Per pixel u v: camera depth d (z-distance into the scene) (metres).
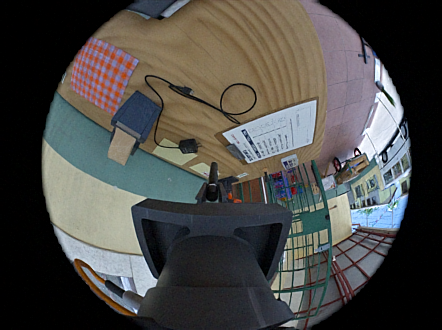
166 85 0.178
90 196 0.156
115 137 0.140
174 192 0.456
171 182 0.460
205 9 0.053
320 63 0.118
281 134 0.325
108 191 0.221
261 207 0.068
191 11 0.052
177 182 0.488
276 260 0.058
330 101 0.827
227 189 0.600
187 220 0.053
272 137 0.338
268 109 0.250
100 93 0.122
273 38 0.102
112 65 0.085
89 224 0.118
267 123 0.287
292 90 0.197
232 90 0.207
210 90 0.205
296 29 0.070
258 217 0.057
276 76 0.173
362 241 0.974
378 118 0.627
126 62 0.099
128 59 0.096
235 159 0.453
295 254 3.025
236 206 0.070
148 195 0.350
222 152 0.406
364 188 3.352
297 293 0.927
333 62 0.417
